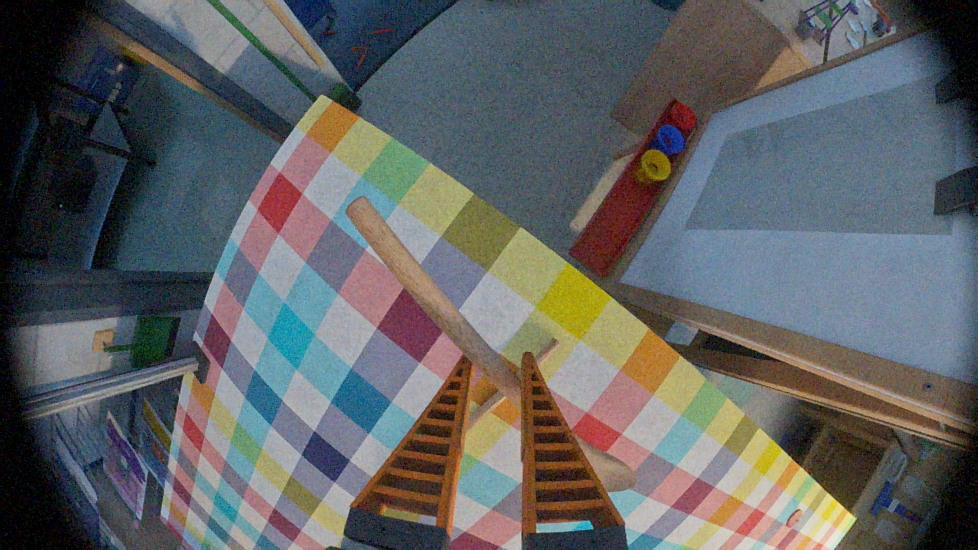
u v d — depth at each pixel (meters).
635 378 0.365
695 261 0.456
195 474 0.353
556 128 1.267
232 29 0.445
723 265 0.390
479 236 0.364
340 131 0.363
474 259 0.364
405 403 0.362
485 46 1.267
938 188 0.105
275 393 0.359
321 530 0.357
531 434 0.120
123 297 0.531
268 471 0.357
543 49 1.270
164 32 0.291
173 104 1.238
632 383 0.365
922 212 0.117
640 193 0.750
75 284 0.379
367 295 0.362
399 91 1.260
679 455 0.366
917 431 0.094
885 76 0.172
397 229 0.363
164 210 1.235
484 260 0.364
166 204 1.235
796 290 0.247
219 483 0.354
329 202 0.362
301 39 0.652
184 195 1.239
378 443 0.361
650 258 0.585
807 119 0.309
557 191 1.265
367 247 0.363
